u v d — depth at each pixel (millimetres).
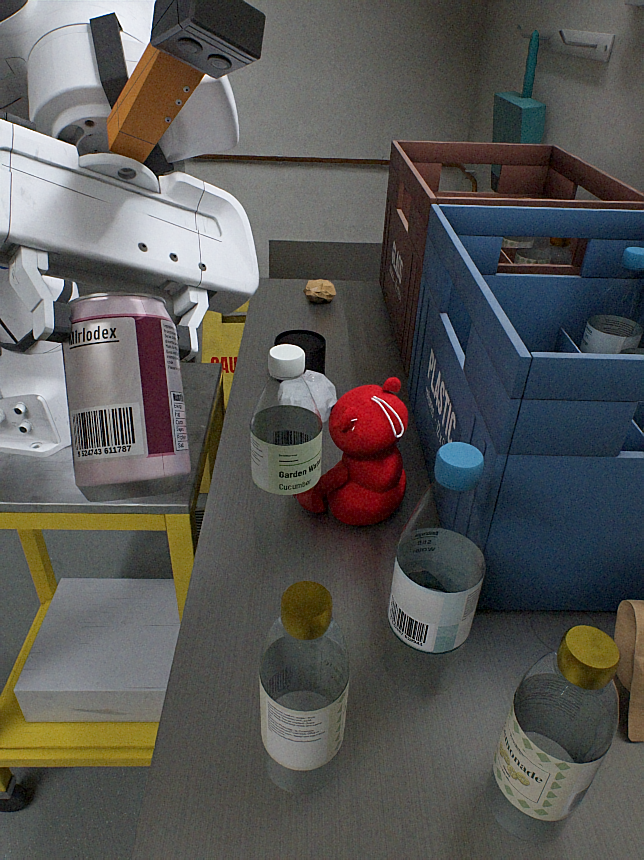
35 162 353
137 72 350
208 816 434
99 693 1121
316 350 895
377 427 603
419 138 2005
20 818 1234
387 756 472
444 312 702
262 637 557
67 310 346
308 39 1853
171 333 366
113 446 339
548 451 481
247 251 438
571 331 854
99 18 377
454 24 1835
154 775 455
